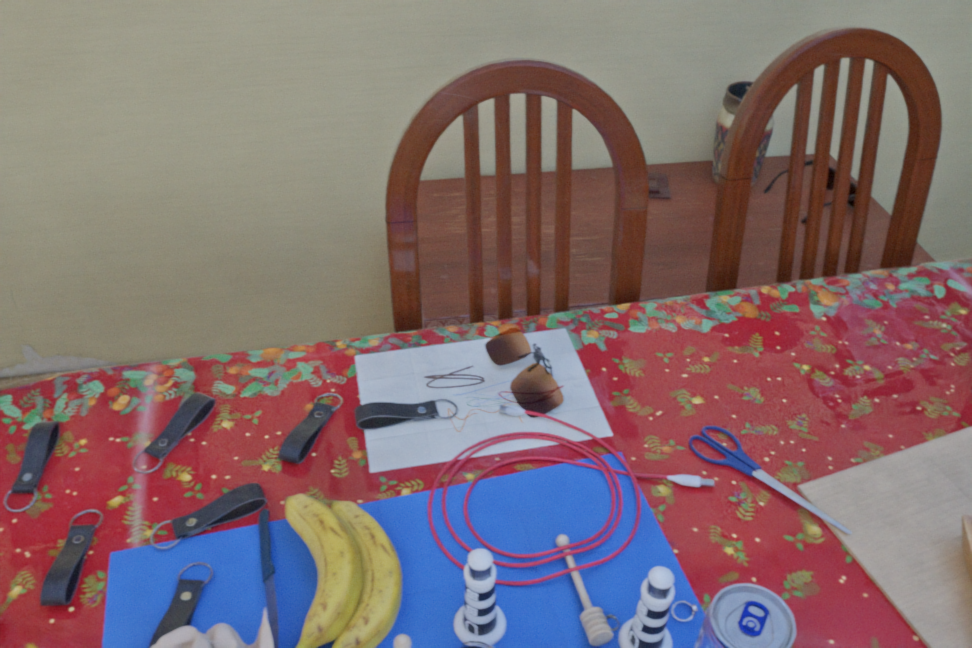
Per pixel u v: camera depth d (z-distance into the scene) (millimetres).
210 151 1669
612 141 985
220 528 774
